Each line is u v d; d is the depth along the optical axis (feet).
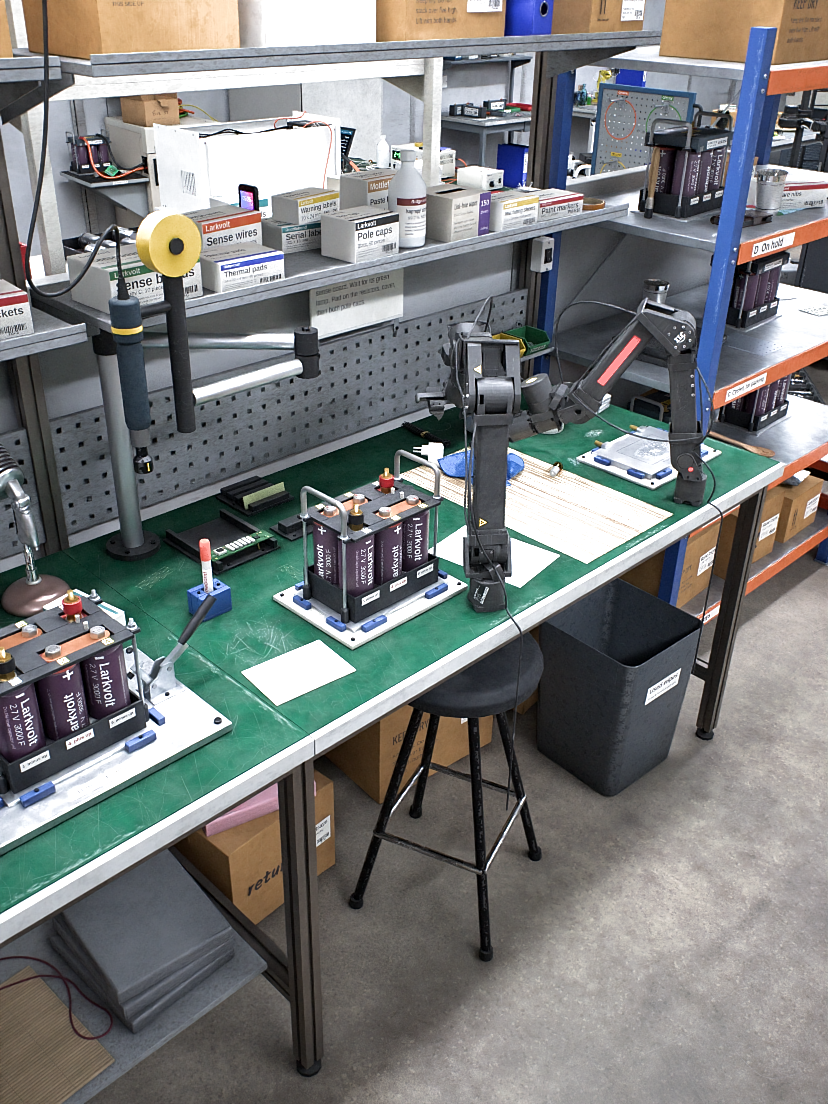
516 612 5.889
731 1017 6.681
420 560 5.899
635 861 7.830
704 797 8.449
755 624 10.698
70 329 4.950
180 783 4.616
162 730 4.854
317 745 4.940
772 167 10.689
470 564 5.875
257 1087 6.201
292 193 6.489
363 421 7.954
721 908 7.455
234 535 6.573
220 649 5.515
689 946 7.159
